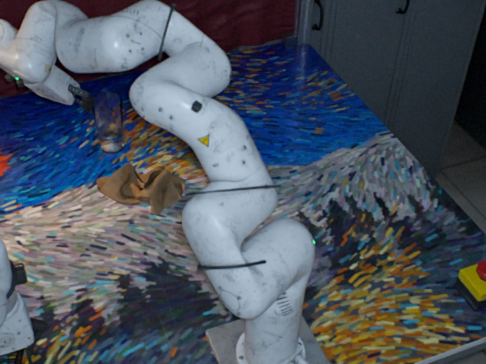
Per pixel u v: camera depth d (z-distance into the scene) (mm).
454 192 2833
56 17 1189
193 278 1368
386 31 2249
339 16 2137
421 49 2360
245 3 1961
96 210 1513
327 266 1395
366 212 1516
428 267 1395
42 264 1392
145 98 940
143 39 1009
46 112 1790
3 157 1649
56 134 1719
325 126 1754
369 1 2144
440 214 1513
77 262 1397
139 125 1751
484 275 1280
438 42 2369
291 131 1737
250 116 1784
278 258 980
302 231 1021
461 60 2469
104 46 990
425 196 1557
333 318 1296
